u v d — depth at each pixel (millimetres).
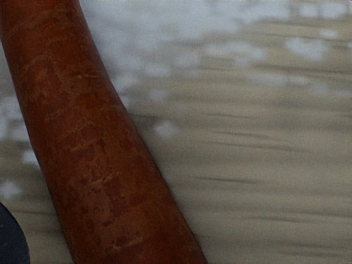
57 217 171
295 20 185
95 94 156
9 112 177
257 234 171
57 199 153
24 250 88
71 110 153
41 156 156
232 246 171
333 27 185
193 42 183
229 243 171
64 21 162
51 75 156
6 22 163
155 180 153
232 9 185
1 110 177
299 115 179
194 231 171
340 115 179
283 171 175
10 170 174
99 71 161
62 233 170
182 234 149
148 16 184
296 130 178
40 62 157
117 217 145
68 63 157
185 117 178
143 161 154
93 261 145
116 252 143
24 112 160
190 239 151
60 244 170
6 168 174
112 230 145
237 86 181
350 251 171
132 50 182
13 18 162
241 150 176
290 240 171
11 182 173
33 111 157
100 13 184
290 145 177
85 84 156
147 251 143
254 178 175
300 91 181
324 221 173
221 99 180
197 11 185
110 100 157
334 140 178
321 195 174
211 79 181
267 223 172
